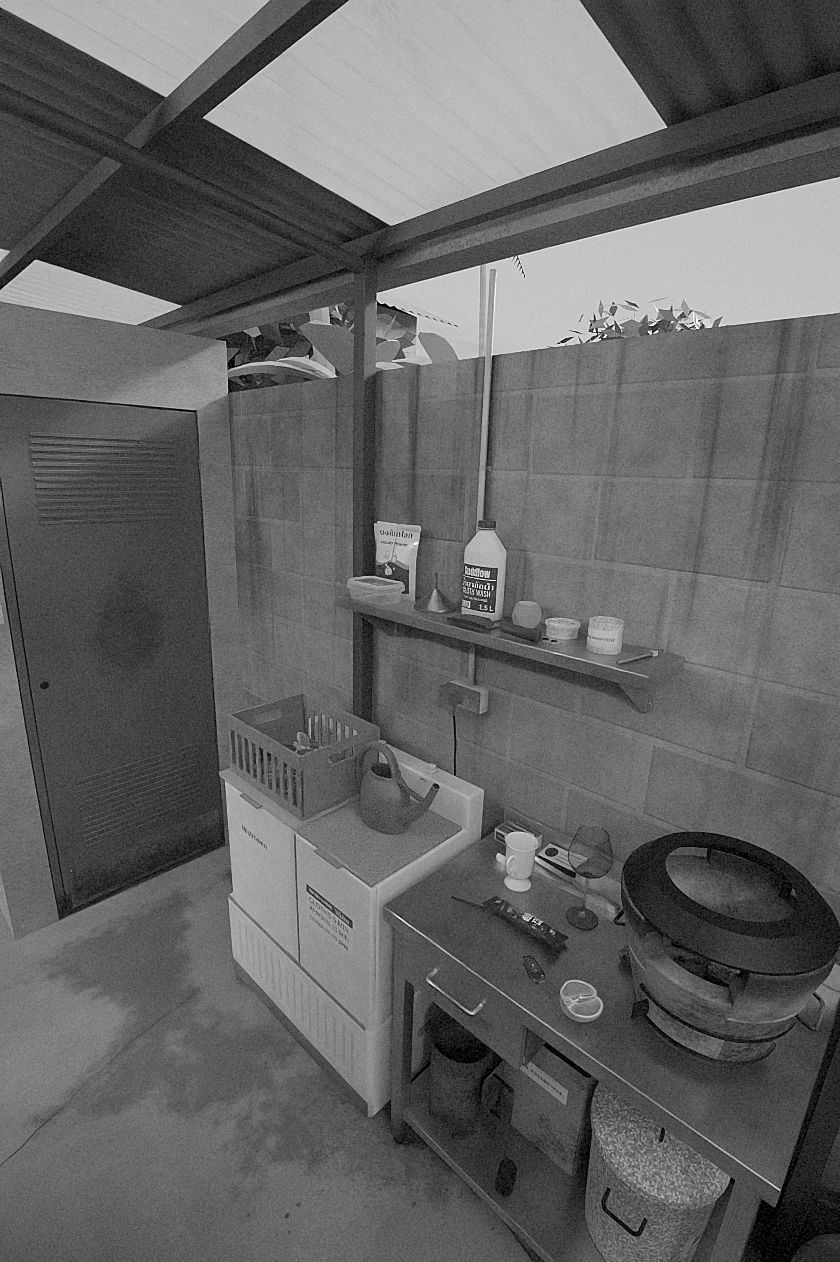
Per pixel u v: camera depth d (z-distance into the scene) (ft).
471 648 5.578
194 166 4.577
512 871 4.657
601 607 4.650
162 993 6.654
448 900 4.622
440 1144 4.792
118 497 7.167
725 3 2.695
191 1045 6.048
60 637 7.008
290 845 5.463
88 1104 5.396
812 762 3.782
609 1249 3.969
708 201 3.973
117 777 7.868
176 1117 5.331
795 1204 4.110
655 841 3.752
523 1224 4.246
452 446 5.409
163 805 8.448
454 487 5.475
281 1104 5.498
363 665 6.587
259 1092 5.601
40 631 6.835
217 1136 5.188
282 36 2.936
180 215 5.462
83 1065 5.767
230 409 7.933
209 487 7.991
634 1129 3.912
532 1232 4.197
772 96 3.147
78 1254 4.278
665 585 4.267
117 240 6.156
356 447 6.025
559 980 3.893
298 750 5.914
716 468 3.891
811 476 3.523
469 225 4.768
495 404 5.009
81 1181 4.767
